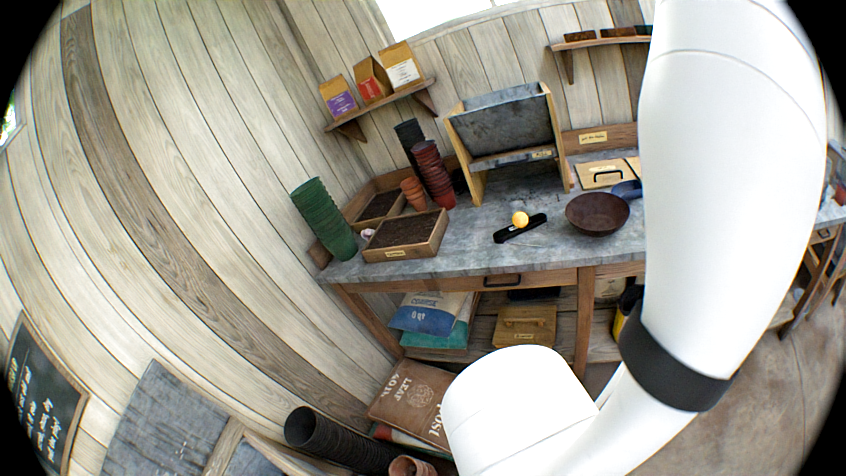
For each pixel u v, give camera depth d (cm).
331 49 97.7
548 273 69.5
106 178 35.4
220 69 65.8
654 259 6.4
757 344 54.8
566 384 12.2
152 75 42.7
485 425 11.6
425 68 95.7
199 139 62.9
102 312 33.0
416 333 127.4
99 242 34.2
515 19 72.0
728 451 34.8
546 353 14.3
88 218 30.8
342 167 124.3
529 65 82.8
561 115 91.7
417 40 90.7
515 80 88.8
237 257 75.4
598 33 63.9
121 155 39.1
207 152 66.0
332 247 96.3
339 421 101.6
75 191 26.0
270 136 88.6
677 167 5.0
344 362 111.4
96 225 33.3
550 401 11.2
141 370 40.2
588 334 80.8
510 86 91.1
